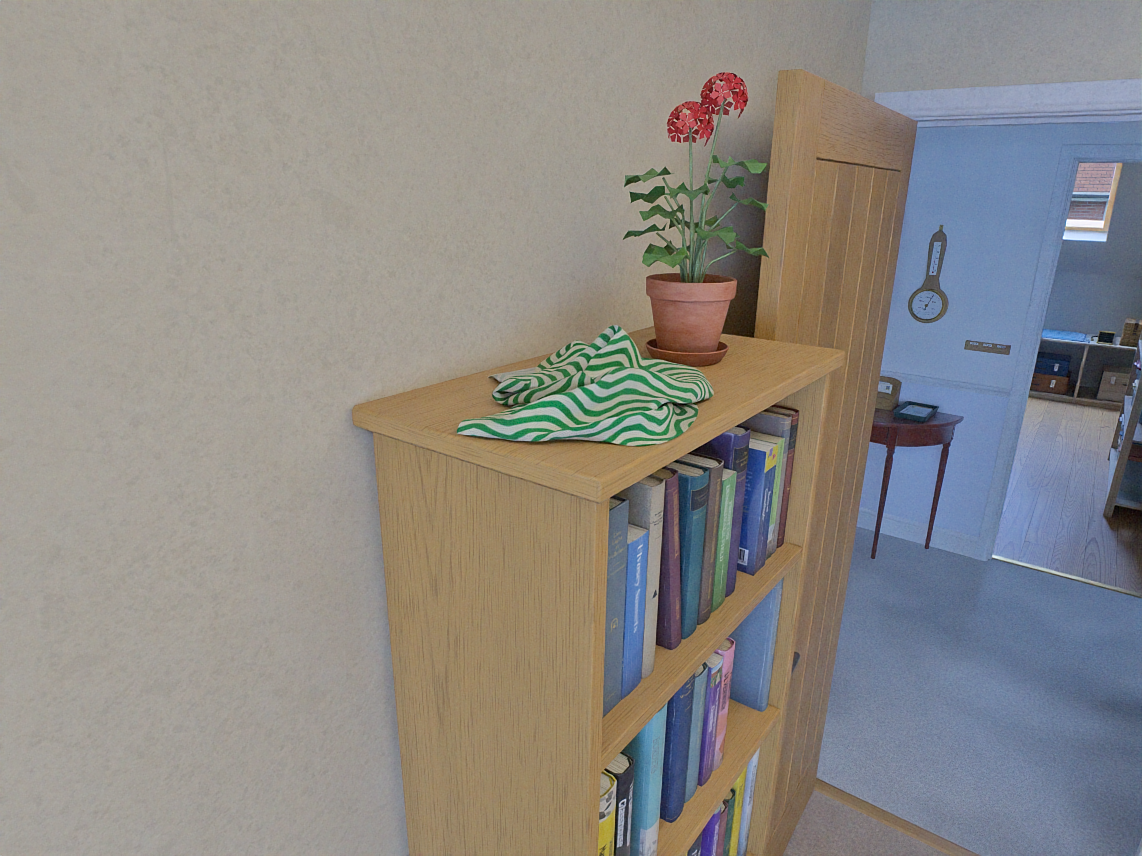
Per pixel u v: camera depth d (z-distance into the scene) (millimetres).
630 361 706
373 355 704
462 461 625
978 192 3343
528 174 829
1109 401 6481
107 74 477
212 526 604
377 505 748
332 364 668
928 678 2812
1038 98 1478
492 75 754
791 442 982
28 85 444
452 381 778
